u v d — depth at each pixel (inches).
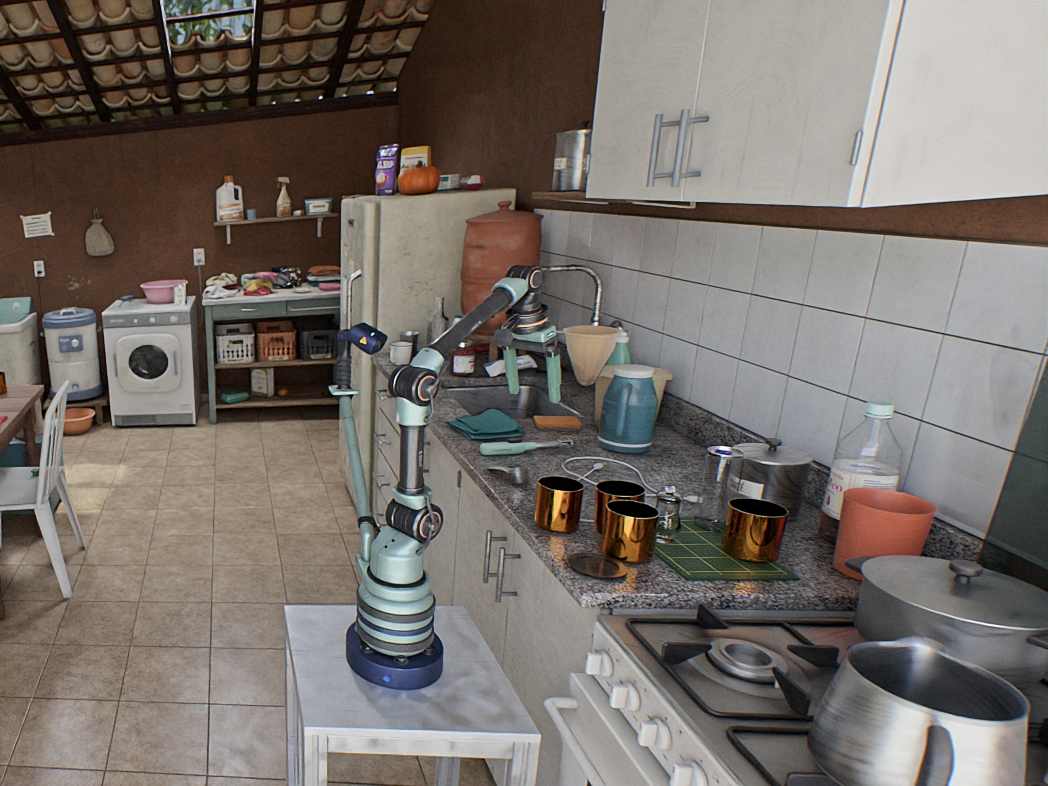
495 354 101.65
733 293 65.77
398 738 47.88
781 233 59.84
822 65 41.12
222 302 185.72
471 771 77.24
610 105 63.58
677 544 52.92
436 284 114.50
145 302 202.37
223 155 196.25
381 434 115.21
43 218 209.03
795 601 46.21
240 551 127.75
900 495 47.04
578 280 94.58
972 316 44.74
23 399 124.86
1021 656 35.71
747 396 64.49
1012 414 42.67
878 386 51.44
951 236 46.15
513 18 112.78
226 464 168.11
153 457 176.68
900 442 49.91
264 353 201.35
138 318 189.64
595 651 47.74
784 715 37.58
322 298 182.72
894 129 38.41
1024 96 37.13
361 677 52.86
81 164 202.79
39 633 108.92
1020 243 41.99
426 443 89.55
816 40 41.47
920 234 48.20
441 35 149.23
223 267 205.40
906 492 49.60
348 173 192.76
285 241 200.60
